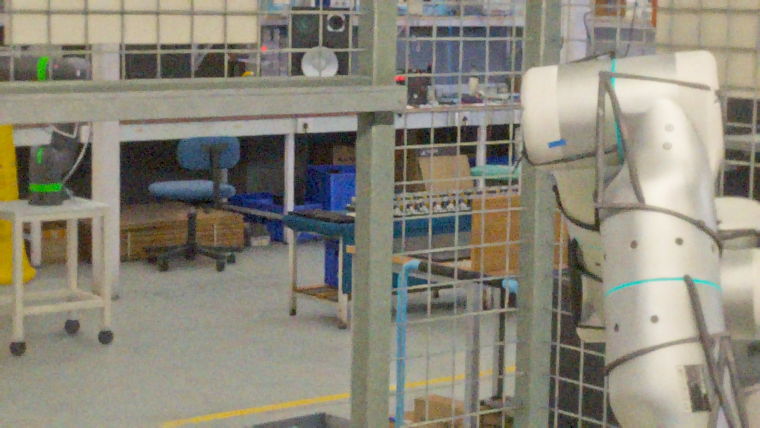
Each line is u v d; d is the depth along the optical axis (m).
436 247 5.586
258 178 11.820
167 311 8.669
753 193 5.991
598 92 1.610
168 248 10.069
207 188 9.873
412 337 8.142
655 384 1.497
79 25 2.120
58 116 2.050
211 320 8.459
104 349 7.748
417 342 8.030
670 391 1.492
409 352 7.807
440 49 12.686
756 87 2.279
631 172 1.562
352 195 11.202
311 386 7.110
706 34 2.350
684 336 1.508
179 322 8.395
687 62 1.617
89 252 10.117
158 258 9.828
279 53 11.446
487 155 12.630
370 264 2.412
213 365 7.466
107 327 7.830
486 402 5.815
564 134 1.626
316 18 11.052
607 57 13.151
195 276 9.717
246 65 11.482
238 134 10.612
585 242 1.818
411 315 8.686
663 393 1.493
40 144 10.783
